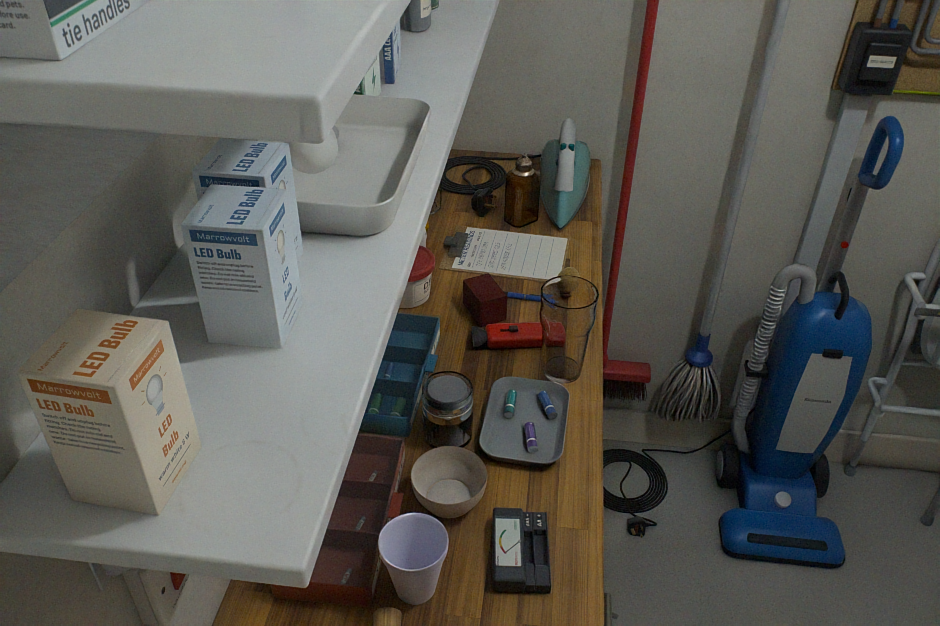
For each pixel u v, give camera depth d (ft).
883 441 7.494
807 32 5.468
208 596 3.018
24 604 1.903
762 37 5.524
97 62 1.082
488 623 3.093
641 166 6.205
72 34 1.101
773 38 5.322
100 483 1.677
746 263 6.600
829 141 5.902
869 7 5.280
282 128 1.028
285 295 2.135
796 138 5.919
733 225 6.158
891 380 6.877
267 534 1.675
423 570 2.939
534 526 3.388
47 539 1.661
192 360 2.107
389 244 2.560
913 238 6.280
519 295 4.735
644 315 7.039
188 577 2.621
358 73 1.176
